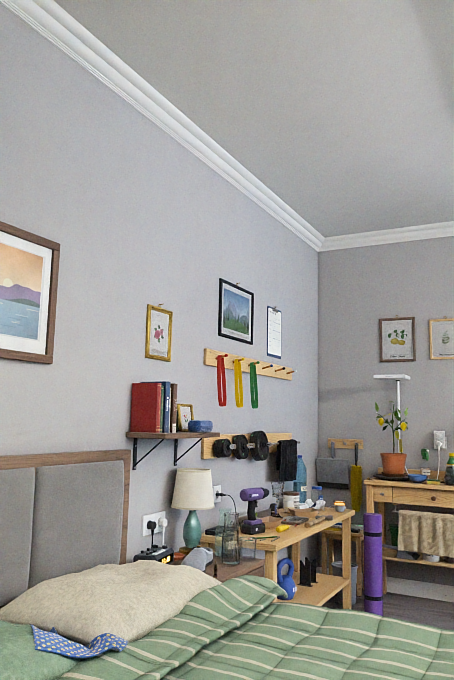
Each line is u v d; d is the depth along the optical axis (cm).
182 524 280.5
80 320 224.4
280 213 399.3
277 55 235.8
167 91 263.6
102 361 234.6
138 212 261.1
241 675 140.5
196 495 262.1
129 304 252.1
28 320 200.0
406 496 382.3
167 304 278.2
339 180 356.4
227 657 151.0
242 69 245.8
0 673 119.7
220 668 144.2
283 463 364.9
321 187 367.7
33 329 201.8
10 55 200.0
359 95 263.3
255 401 345.7
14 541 181.9
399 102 268.3
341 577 375.6
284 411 399.1
